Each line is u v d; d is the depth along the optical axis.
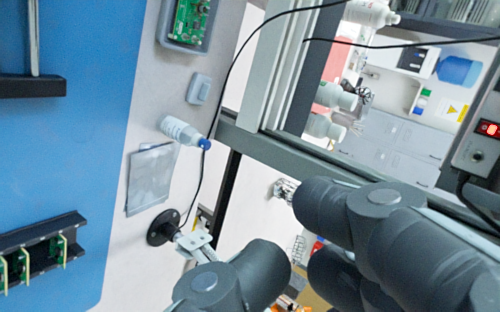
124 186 0.523
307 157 0.586
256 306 0.088
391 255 0.053
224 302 0.080
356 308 0.075
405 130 3.156
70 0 0.347
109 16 0.390
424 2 2.847
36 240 0.392
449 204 0.557
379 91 3.674
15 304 0.436
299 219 0.083
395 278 0.051
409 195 0.063
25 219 0.401
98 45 0.393
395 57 3.204
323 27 0.742
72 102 0.393
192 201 0.713
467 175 0.422
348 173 0.562
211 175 2.275
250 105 0.634
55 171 0.409
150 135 0.528
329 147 1.552
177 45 0.492
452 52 3.252
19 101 0.344
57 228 0.416
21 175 0.375
